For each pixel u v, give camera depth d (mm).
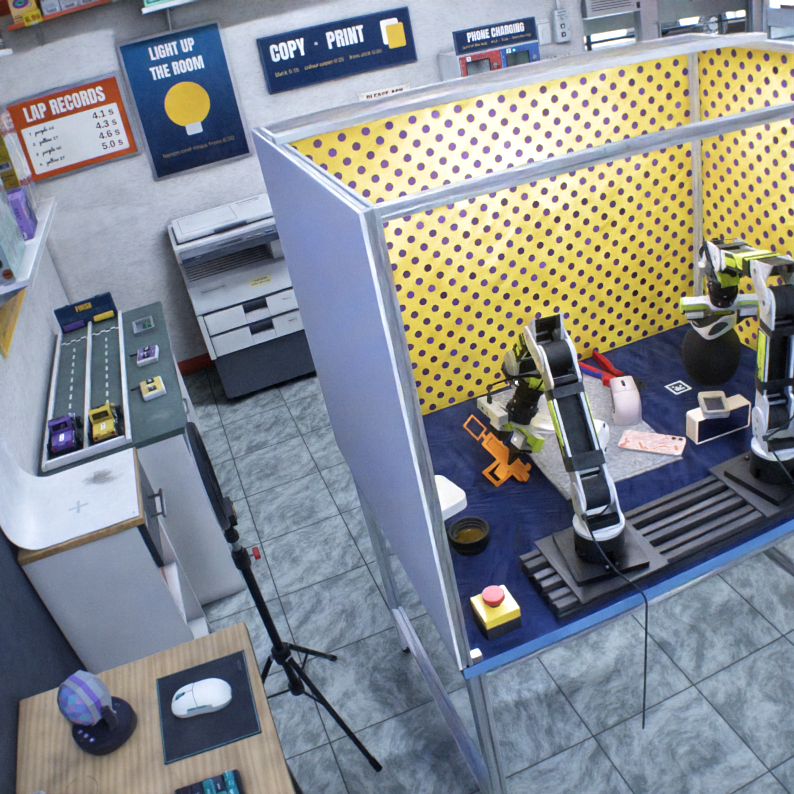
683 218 2039
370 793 1954
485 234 1860
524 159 1806
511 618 1333
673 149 1932
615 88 1800
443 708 1914
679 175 1974
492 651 1320
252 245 3521
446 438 1920
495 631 1334
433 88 1637
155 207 3926
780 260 1323
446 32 4047
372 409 1245
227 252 3493
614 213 1958
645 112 1857
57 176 3666
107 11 3421
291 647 2036
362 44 3907
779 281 1827
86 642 1996
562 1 4185
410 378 999
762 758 1811
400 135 1680
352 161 1671
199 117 3791
